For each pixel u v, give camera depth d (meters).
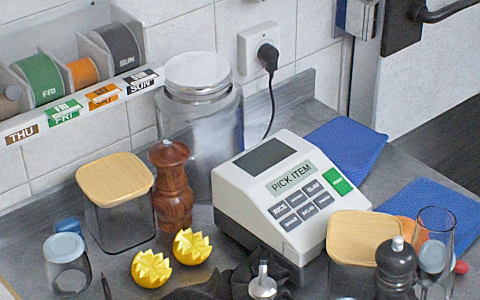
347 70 1.753
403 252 1.073
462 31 1.820
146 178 1.313
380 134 1.595
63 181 1.403
